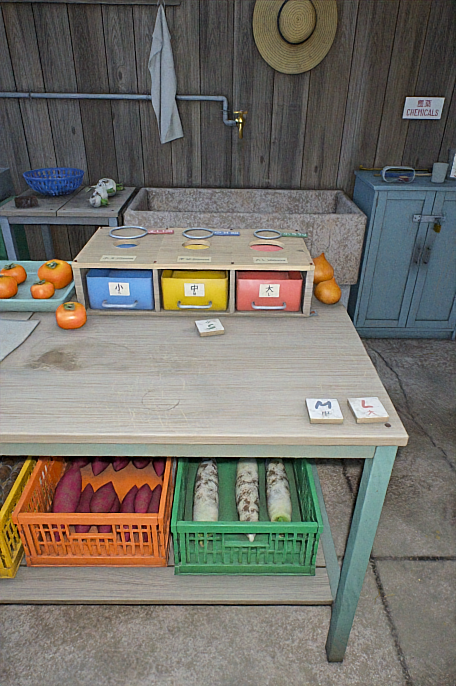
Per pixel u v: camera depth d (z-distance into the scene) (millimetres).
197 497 1353
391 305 2628
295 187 2689
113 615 1337
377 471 896
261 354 1073
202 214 2216
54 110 2485
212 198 2660
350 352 1086
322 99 2468
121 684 1189
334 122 2523
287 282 1195
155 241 1306
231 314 1227
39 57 2366
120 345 1098
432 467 1855
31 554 1227
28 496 1207
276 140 2563
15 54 2358
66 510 1259
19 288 1357
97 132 2540
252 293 1210
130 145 2574
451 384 2347
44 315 1223
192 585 1207
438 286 2572
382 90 2444
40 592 1185
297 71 2376
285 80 2420
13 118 2502
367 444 849
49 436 835
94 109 2480
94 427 848
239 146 2580
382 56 2372
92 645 1267
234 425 859
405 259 2494
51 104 2470
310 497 1231
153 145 2573
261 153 2600
